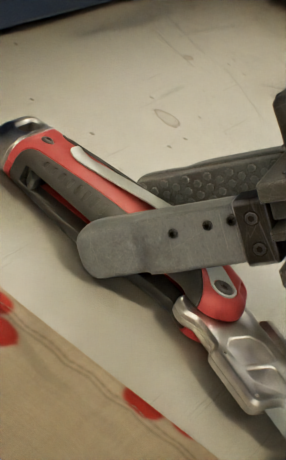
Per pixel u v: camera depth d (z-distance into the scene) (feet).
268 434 1.216
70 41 1.779
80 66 1.724
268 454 1.189
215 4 2.211
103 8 1.944
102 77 1.728
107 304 1.272
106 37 1.853
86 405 1.115
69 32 1.804
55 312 1.218
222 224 1.181
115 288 1.303
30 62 1.660
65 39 1.776
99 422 1.104
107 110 1.648
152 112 1.709
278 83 2.031
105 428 1.101
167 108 1.743
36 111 1.551
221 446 1.165
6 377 1.096
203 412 1.196
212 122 1.776
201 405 1.204
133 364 1.207
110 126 1.613
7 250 1.268
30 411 1.073
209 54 1.993
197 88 1.854
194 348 1.279
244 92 1.928
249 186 1.336
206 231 1.191
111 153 1.552
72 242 1.338
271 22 2.274
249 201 1.158
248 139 1.786
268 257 1.172
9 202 1.346
